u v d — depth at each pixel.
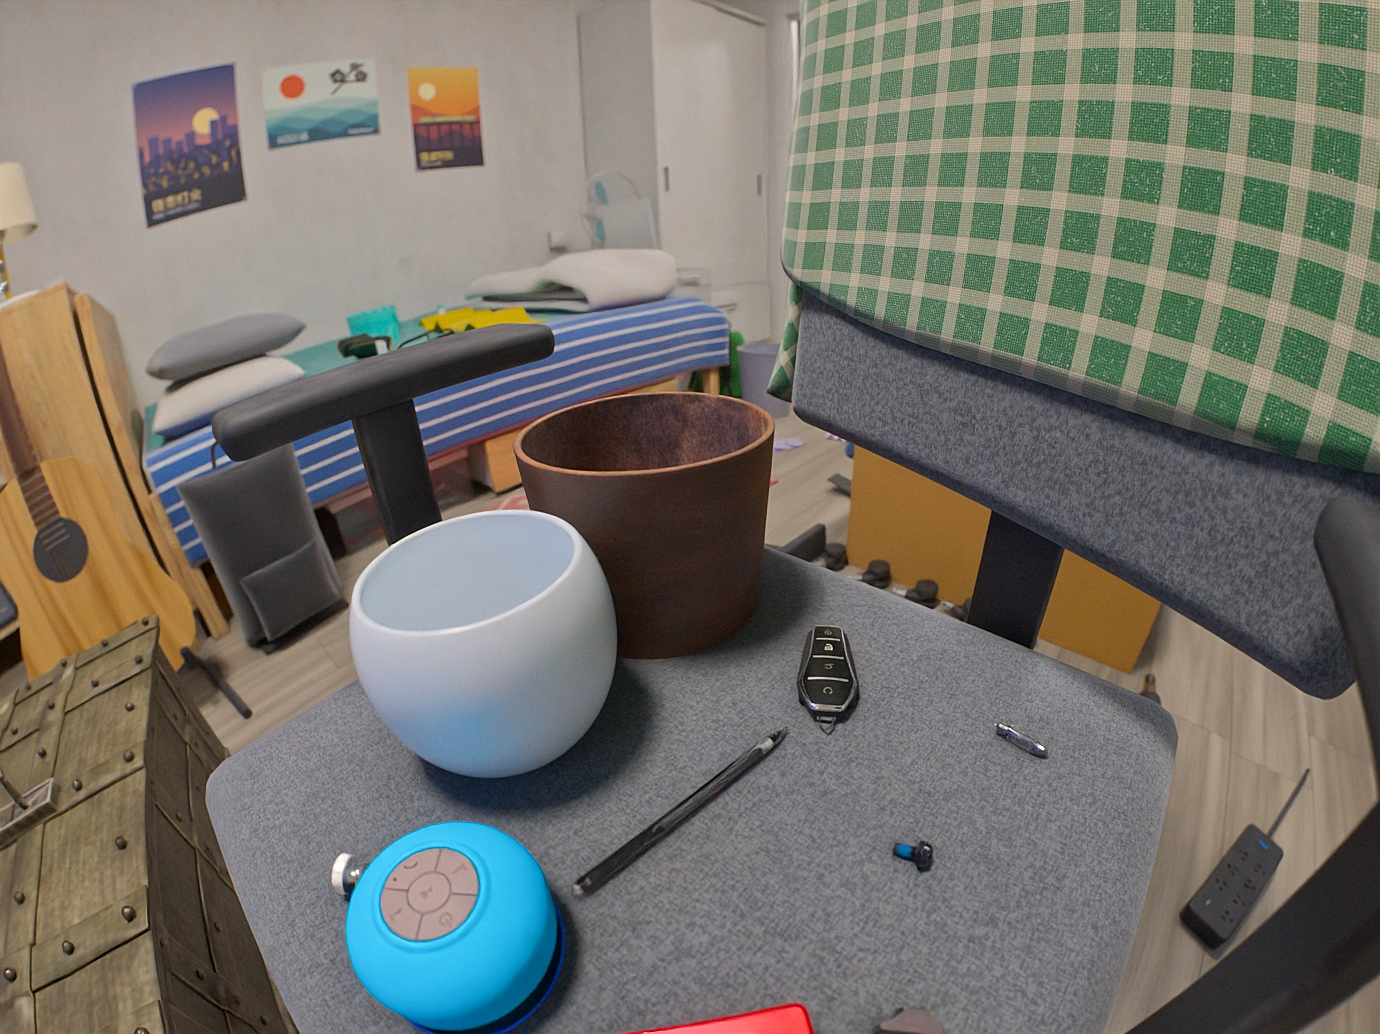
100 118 0.931
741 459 0.320
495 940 0.181
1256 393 0.185
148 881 0.290
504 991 0.177
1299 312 0.158
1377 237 0.117
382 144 1.859
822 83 0.335
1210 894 0.609
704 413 0.428
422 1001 0.164
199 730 0.609
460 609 0.352
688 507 0.317
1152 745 0.298
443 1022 0.170
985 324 0.298
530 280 1.992
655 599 0.348
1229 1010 0.124
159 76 1.020
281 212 1.684
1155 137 0.181
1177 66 0.155
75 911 0.252
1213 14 0.127
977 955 0.212
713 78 2.378
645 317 1.937
